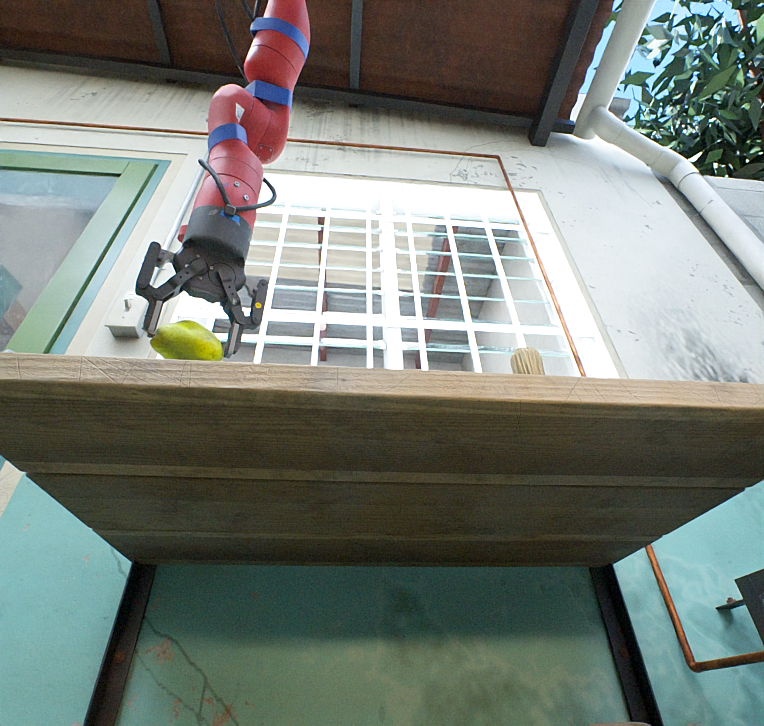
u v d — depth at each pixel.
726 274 1.385
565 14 1.635
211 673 0.642
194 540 0.627
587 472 0.472
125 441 0.406
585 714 0.647
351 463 0.446
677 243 1.472
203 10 1.745
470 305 3.504
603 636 0.715
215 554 0.680
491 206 1.618
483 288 3.377
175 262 0.502
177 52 1.874
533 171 1.698
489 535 0.633
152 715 0.606
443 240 3.056
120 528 0.586
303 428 0.392
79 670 0.630
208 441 0.408
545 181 1.657
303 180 1.557
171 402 0.358
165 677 0.634
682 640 0.701
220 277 0.513
